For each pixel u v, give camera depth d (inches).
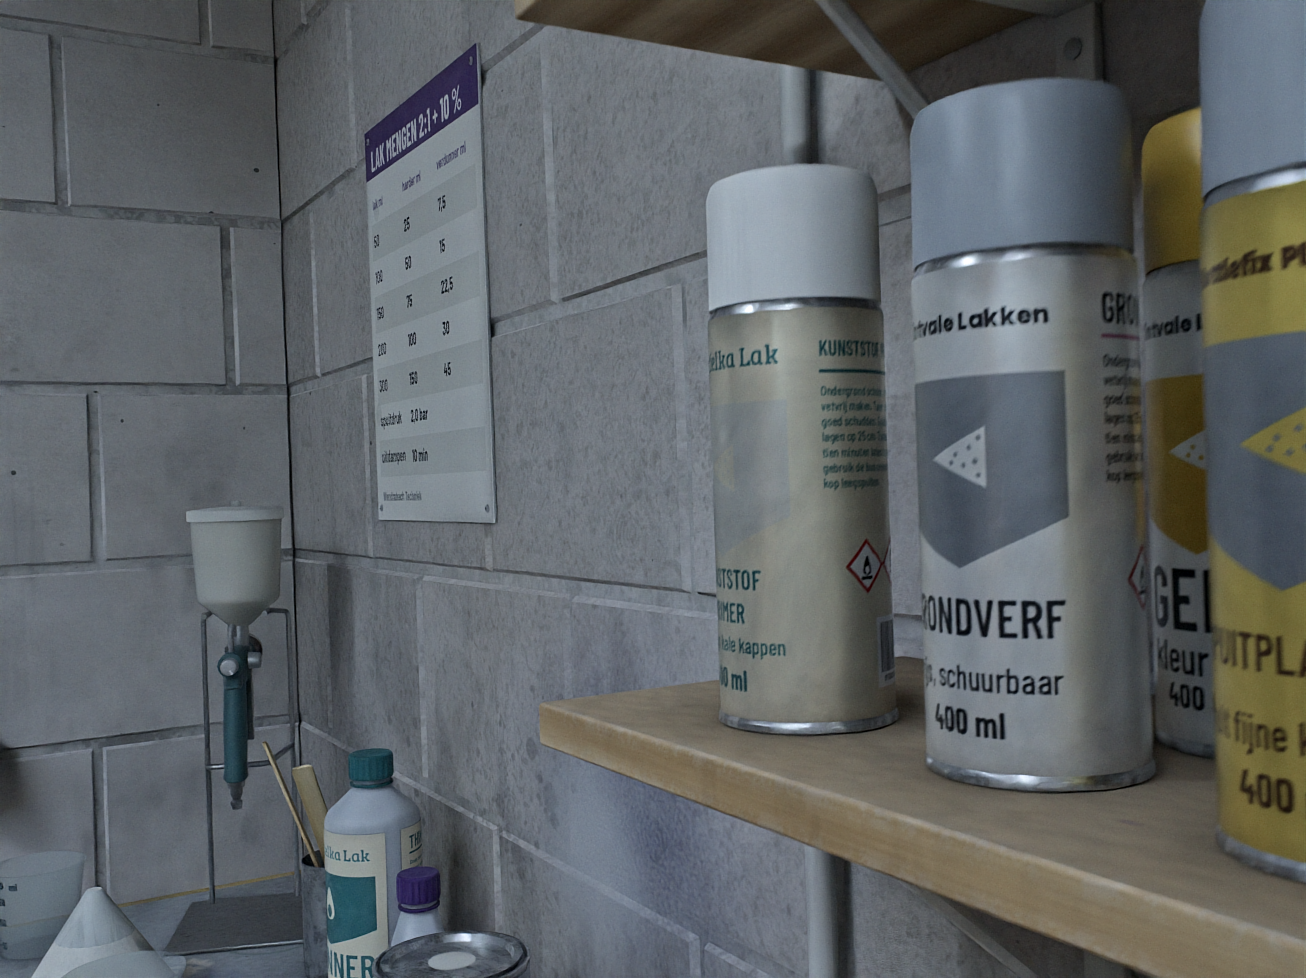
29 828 57.82
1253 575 11.00
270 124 63.56
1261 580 10.92
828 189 17.35
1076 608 13.84
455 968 33.97
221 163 62.34
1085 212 13.89
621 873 35.19
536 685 39.59
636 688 34.11
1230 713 11.37
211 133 62.13
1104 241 13.98
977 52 22.64
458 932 36.34
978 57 22.63
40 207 58.51
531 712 39.98
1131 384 14.20
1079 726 13.85
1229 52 11.13
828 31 21.64
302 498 62.40
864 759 15.77
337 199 55.72
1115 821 12.70
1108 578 13.93
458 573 45.49
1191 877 10.93
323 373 58.66
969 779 14.32
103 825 59.57
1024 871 11.69
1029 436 13.87
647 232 32.81
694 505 31.24
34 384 58.29
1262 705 10.96
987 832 12.44
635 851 34.46
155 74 60.88
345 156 54.48
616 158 34.10
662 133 32.02
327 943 42.25
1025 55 21.70
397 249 48.83
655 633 33.14
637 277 33.66
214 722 61.93
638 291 33.71
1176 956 10.32
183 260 61.38
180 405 61.26
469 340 42.94
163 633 60.75
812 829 14.44
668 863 32.96
